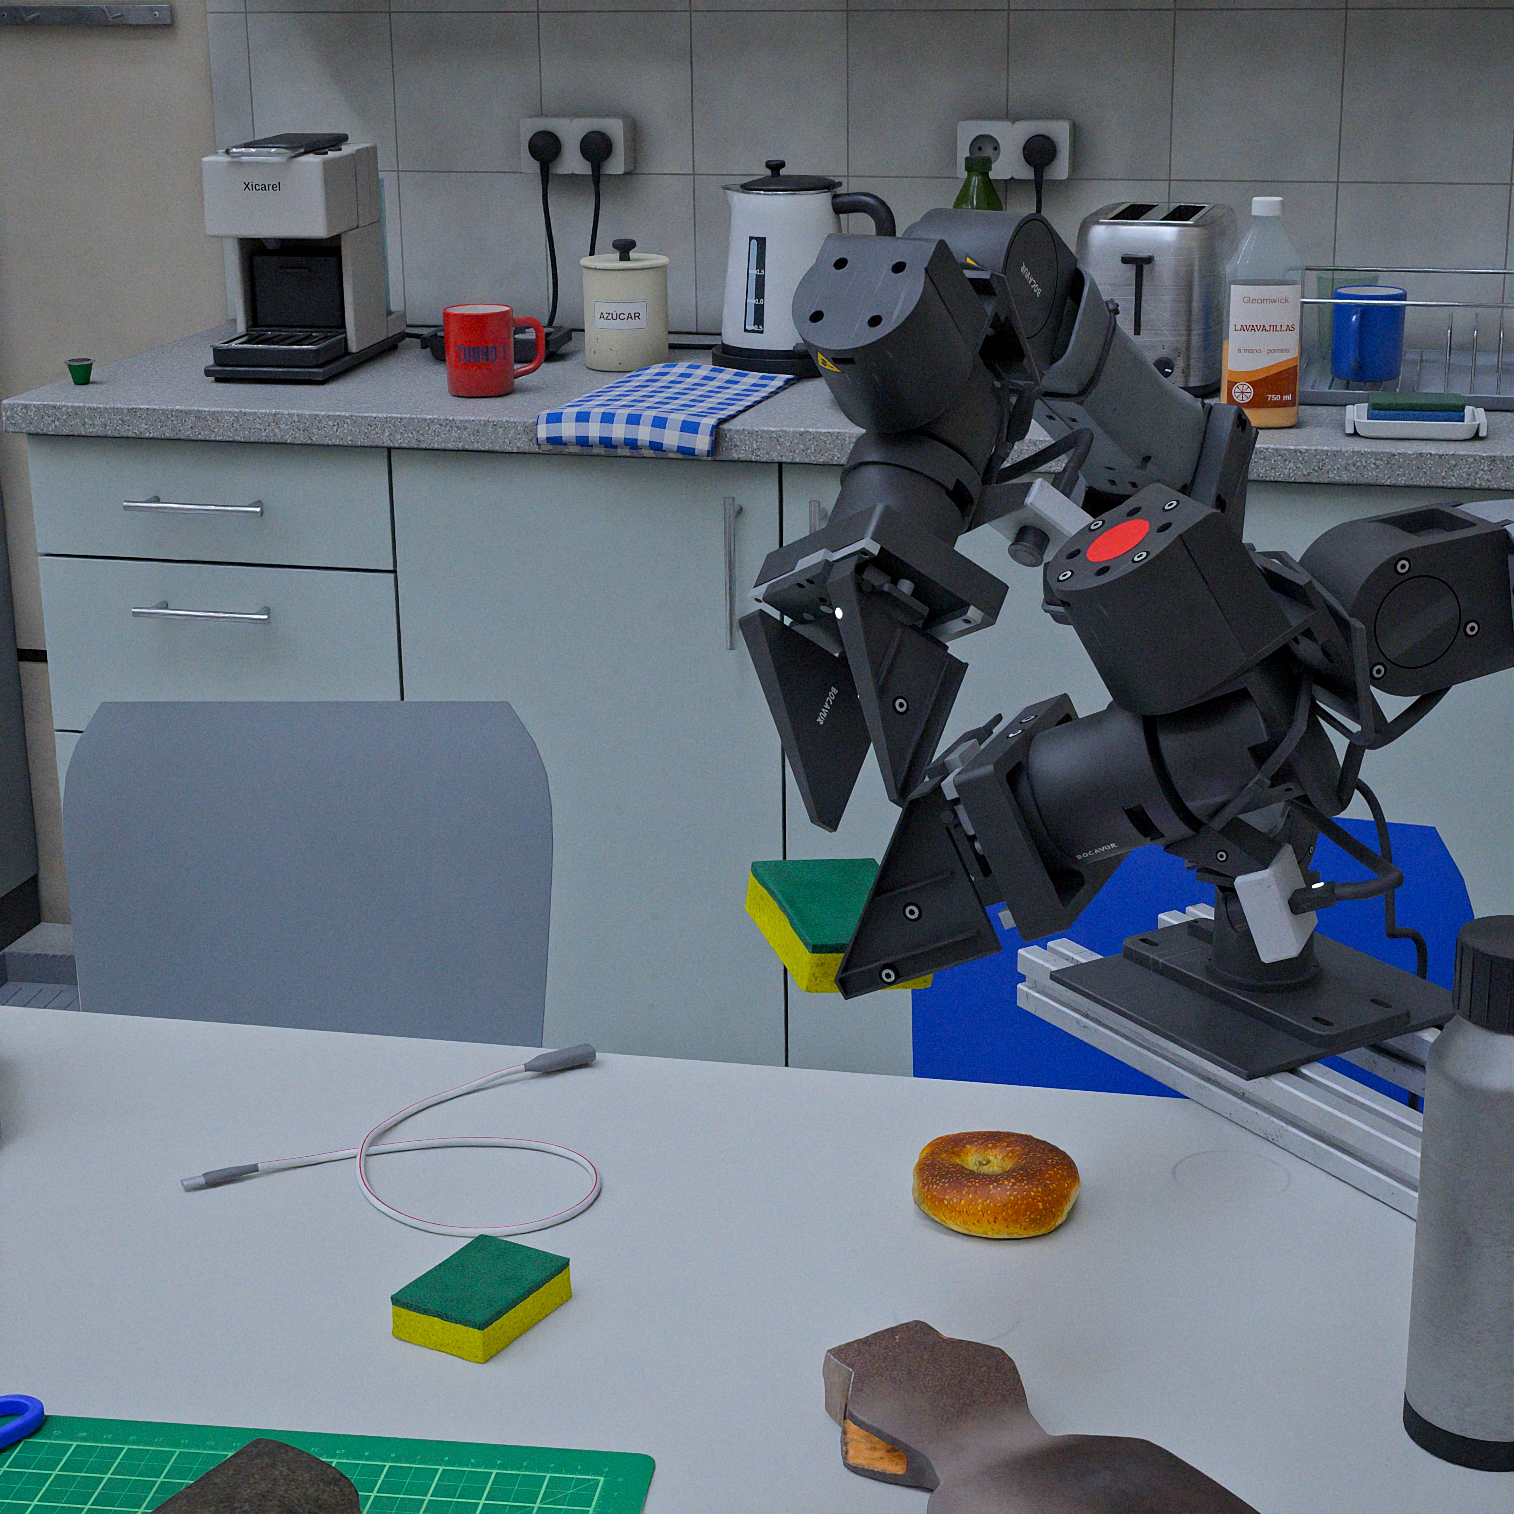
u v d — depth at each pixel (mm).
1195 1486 1236
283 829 2291
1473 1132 1216
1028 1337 1382
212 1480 1178
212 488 3116
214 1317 1413
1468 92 3199
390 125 3542
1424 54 3199
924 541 1151
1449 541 1035
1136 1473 1243
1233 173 3293
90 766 2286
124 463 3135
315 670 3151
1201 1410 1314
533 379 3205
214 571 3146
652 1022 3175
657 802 3091
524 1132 1620
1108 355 1307
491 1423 1311
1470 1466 1261
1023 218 1224
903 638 1159
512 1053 1731
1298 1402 1320
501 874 2283
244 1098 1671
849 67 3371
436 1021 2306
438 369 3282
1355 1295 1419
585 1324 1401
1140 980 1711
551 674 3077
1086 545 1032
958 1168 1505
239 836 2293
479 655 3093
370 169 3295
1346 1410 1312
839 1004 3107
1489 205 3230
